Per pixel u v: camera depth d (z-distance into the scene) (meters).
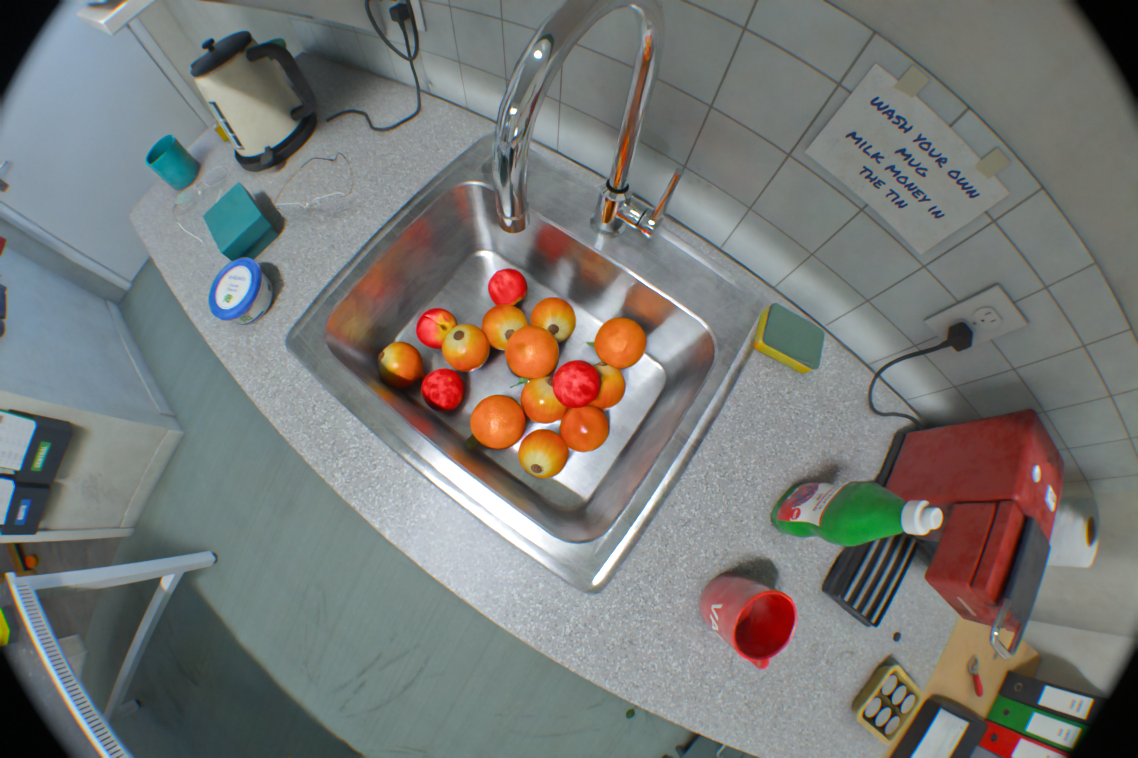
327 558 1.168
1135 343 0.141
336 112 0.572
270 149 0.507
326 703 1.008
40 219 0.720
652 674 0.379
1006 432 0.272
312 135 0.555
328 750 0.944
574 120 0.480
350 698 1.027
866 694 0.355
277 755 0.898
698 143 0.398
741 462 0.452
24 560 0.857
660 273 0.508
